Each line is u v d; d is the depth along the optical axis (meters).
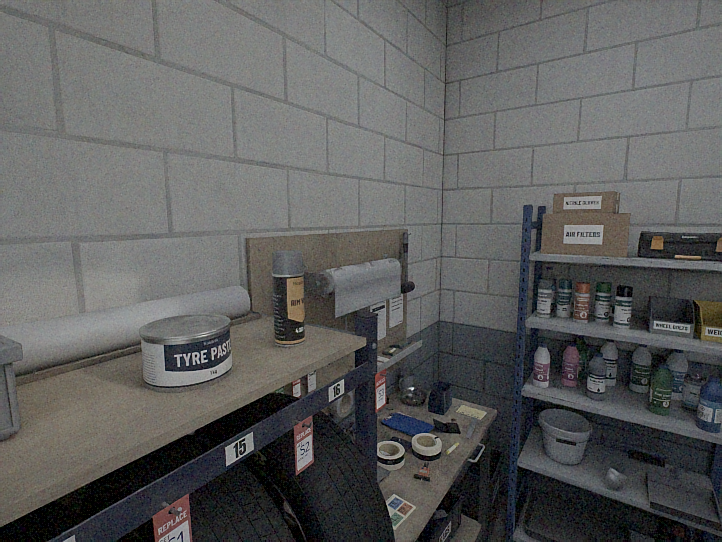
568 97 2.061
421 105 2.191
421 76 2.165
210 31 1.087
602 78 1.966
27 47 0.765
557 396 1.896
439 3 2.282
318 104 1.479
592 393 1.857
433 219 2.444
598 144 2.008
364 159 1.762
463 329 2.559
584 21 1.981
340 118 1.596
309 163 1.462
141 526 0.624
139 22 0.931
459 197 2.471
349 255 1.684
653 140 1.877
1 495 0.370
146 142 0.966
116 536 0.435
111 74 0.891
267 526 0.642
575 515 2.216
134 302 0.971
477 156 2.374
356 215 1.742
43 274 0.813
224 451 0.549
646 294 1.964
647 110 1.877
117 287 0.935
